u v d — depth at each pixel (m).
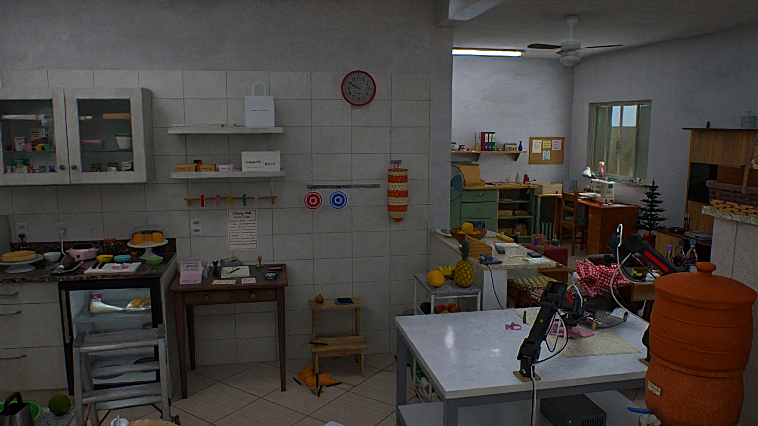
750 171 1.448
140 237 3.927
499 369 2.542
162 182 4.091
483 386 2.376
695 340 1.353
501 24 5.917
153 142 4.034
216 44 4.018
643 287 3.656
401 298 4.567
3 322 3.485
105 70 3.906
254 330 4.384
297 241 4.340
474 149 8.988
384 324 4.574
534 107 9.067
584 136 8.853
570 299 2.675
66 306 3.504
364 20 4.183
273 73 4.119
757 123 5.628
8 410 1.653
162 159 4.067
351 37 4.184
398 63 4.277
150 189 4.083
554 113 9.146
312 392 3.910
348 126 4.279
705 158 6.305
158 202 4.107
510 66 8.890
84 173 3.695
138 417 3.560
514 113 9.020
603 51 8.016
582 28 6.099
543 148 9.187
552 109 9.129
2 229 3.805
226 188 4.182
